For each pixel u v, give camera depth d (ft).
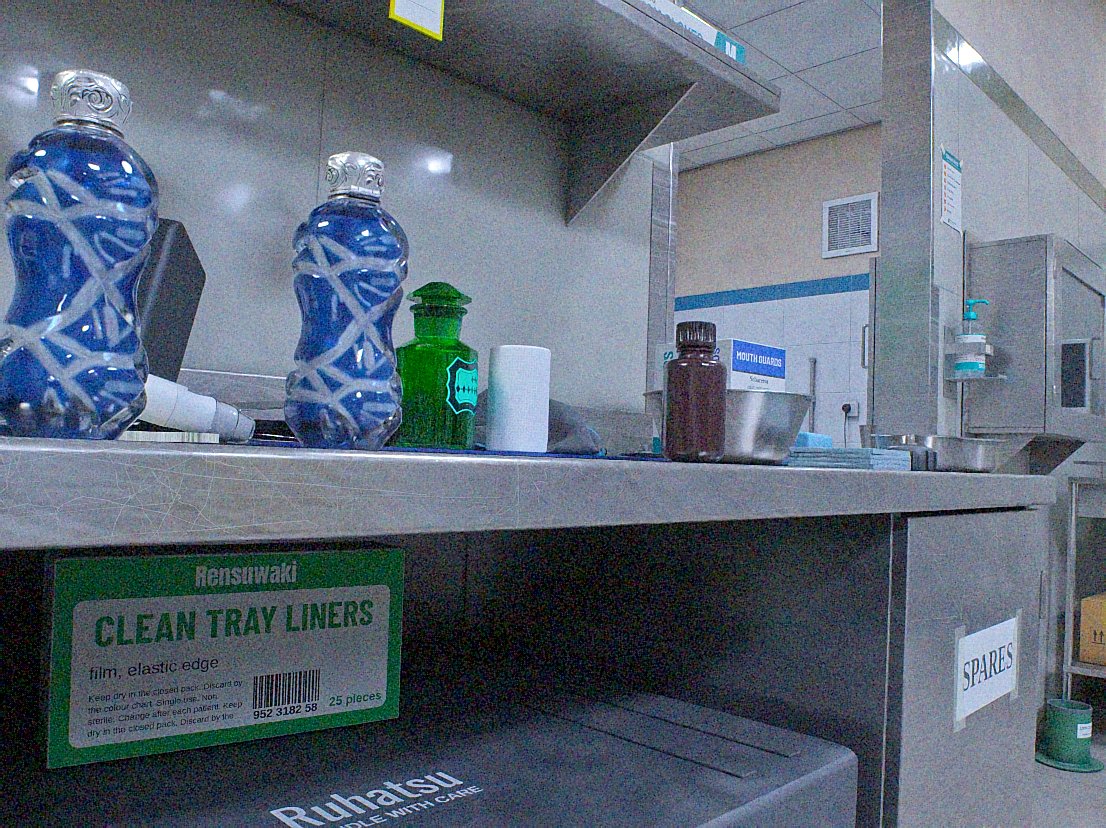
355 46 3.019
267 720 1.940
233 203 2.707
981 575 2.465
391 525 0.984
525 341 3.602
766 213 18.092
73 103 0.853
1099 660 8.597
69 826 1.437
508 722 2.148
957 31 7.163
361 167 1.083
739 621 2.421
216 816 1.516
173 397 1.120
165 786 1.637
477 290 3.419
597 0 2.750
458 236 3.351
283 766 1.778
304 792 1.647
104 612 1.742
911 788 2.121
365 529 0.961
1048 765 7.978
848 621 2.191
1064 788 7.409
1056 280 6.789
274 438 2.177
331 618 2.035
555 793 1.698
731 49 3.526
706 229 19.179
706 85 3.327
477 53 3.132
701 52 3.155
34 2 2.292
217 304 2.671
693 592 2.539
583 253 3.854
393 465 0.986
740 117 3.624
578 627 2.859
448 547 3.232
